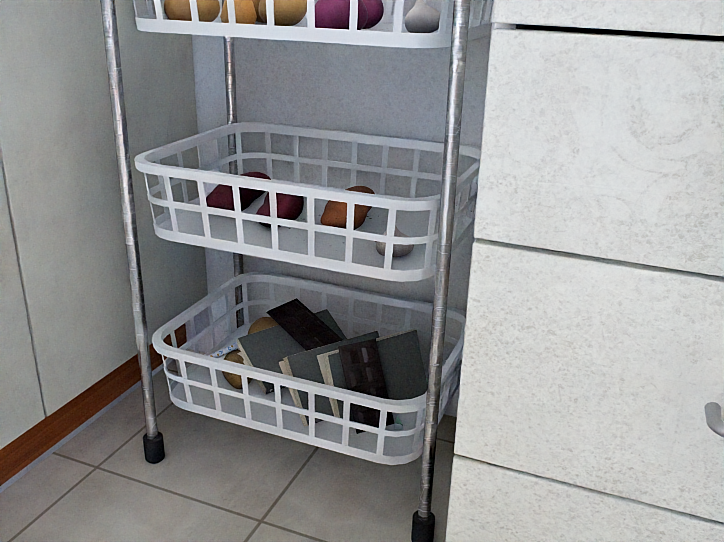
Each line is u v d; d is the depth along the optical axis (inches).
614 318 21.37
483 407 24.18
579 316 21.77
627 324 21.29
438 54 44.10
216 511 42.73
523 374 23.18
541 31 19.45
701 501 22.37
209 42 49.76
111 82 37.40
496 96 20.40
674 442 22.03
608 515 23.82
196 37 50.01
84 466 46.21
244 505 43.28
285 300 55.09
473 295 22.86
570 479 23.89
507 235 21.73
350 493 44.51
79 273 43.43
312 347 45.18
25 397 40.98
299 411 40.49
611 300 21.22
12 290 38.80
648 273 20.53
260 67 48.96
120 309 47.61
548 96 19.86
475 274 22.58
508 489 24.97
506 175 21.09
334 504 43.56
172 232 39.57
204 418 51.47
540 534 25.13
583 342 22.01
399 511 43.12
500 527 25.67
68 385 44.15
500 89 20.29
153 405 45.30
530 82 19.91
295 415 43.61
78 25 39.97
